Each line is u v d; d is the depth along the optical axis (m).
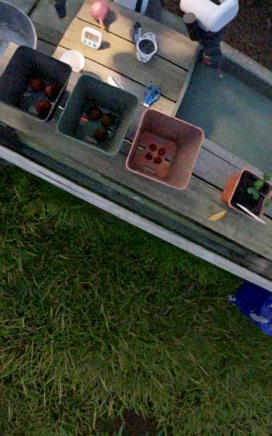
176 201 0.662
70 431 1.793
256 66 1.847
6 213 1.794
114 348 1.775
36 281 1.814
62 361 1.763
